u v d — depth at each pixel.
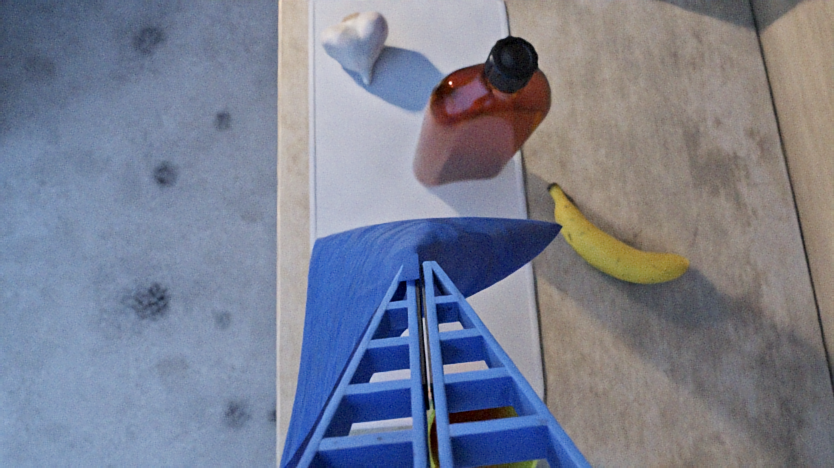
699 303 0.532
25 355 1.261
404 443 0.123
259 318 1.342
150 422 1.259
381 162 0.525
